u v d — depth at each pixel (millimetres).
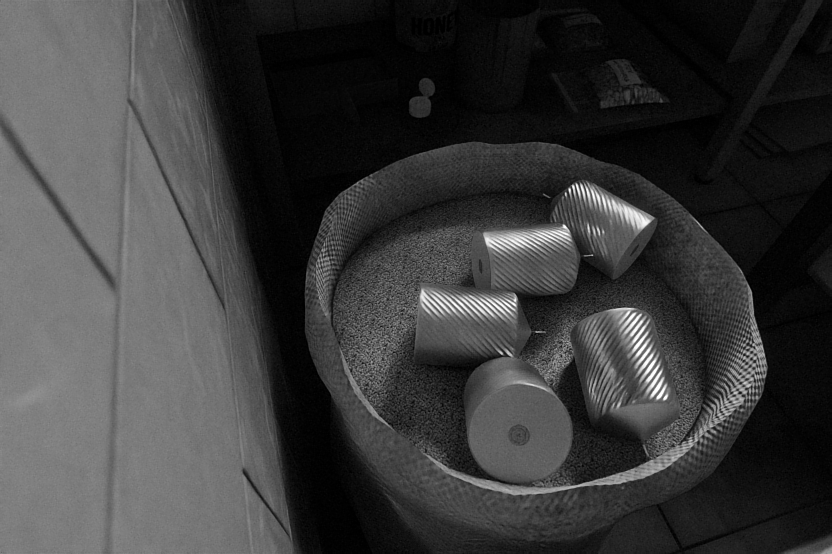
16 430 90
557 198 541
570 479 426
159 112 263
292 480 484
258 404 378
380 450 373
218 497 212
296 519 449
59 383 108
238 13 701
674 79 1211
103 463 120
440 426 447
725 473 876
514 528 354
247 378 354
